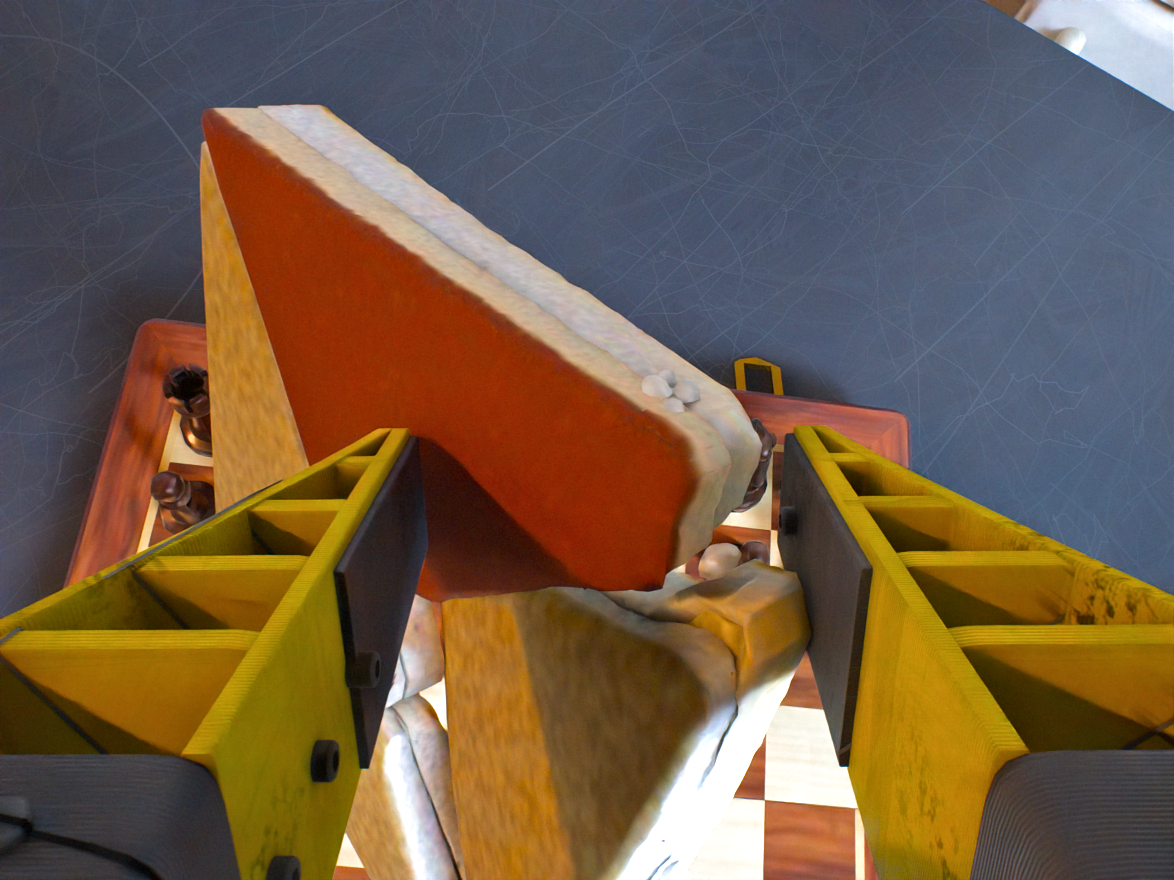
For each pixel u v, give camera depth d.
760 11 0.483
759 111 0.462
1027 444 0.414
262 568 0.082
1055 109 0.481
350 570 0.086
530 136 0.443
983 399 0.420
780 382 0.404
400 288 0.121
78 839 0.052
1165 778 0.055
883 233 0.445
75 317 0.390
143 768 0.057
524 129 0.444
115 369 0.384
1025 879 0.053
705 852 0.317
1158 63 0.619
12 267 0.395
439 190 0.428
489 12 0.466
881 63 0.480
